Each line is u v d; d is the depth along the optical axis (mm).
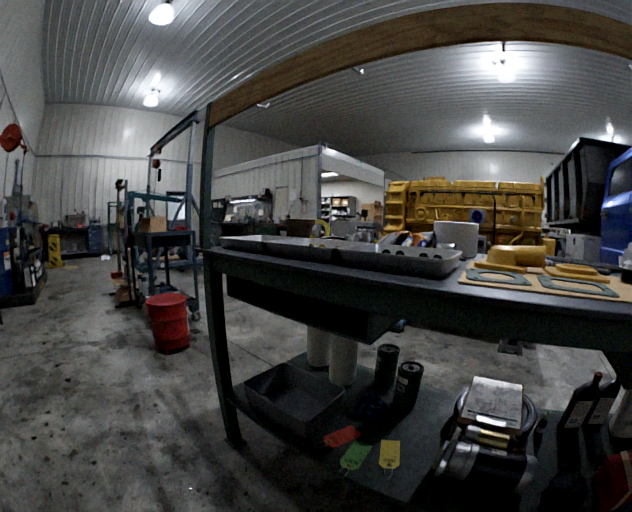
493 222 1739
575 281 327
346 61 412
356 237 812
